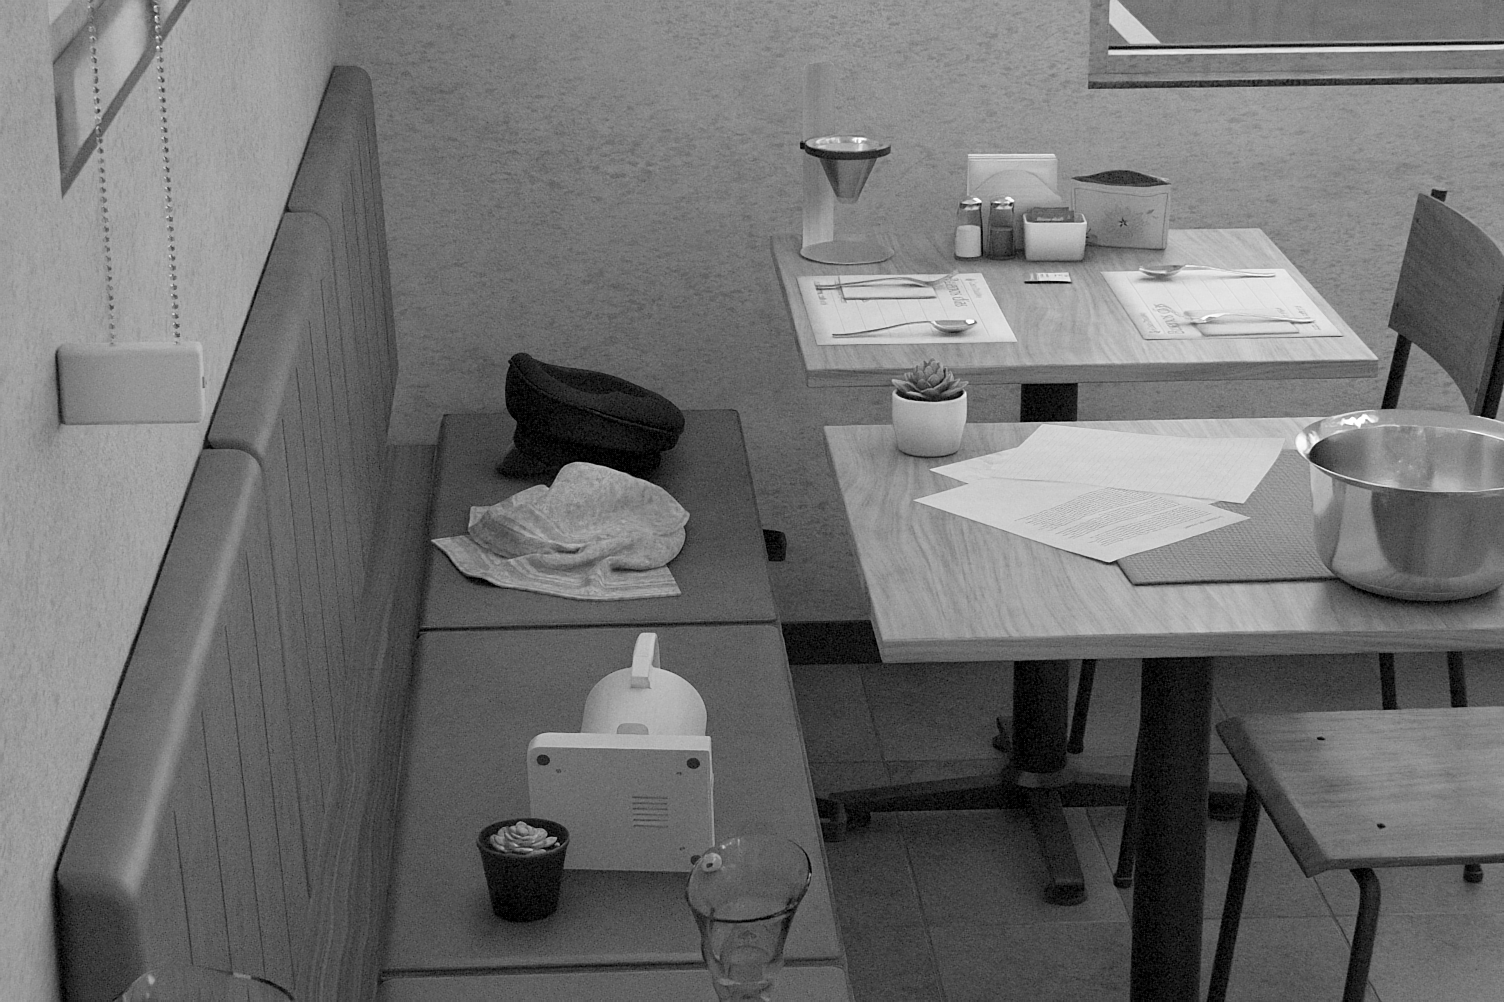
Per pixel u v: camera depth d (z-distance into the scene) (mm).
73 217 2137
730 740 3549
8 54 1900
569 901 3157
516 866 3082
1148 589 3173
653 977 3001
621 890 3181
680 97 4802
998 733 4810
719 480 4440
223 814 2421
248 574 2687
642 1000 2956
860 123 4831
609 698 3235
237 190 3210
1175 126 4861
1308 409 5011
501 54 4767
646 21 4765
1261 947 4127
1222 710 4902
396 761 3628
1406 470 3278
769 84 4804
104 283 2274
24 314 1936
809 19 4778
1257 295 4267
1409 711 3684
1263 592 3165
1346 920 4202
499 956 3043
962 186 4869
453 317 4885
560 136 4810
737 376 4940
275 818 2755
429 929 3098
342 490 3630
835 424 4973
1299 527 3349
